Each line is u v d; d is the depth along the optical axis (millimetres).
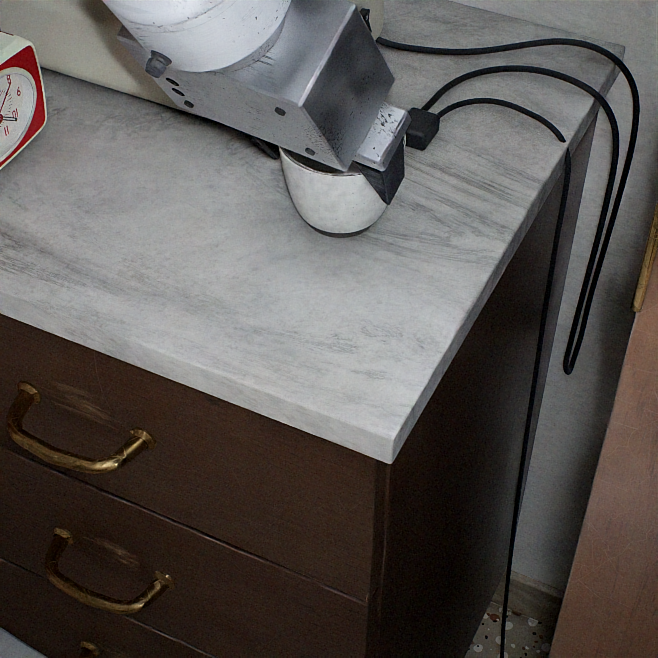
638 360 428
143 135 929
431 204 875
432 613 1130
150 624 1061
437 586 1107
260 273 824
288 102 634
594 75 986
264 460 821
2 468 998
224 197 879
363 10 947
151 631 1069
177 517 922
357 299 807
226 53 608
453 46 1014
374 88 693
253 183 890
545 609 1583
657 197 1118
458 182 892
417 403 753
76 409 888
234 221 861
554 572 1545
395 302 806
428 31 1030
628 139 1093
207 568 952
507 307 981
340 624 915
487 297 839
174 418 838
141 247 841
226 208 870
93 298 807
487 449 1113
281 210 869
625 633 532
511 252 863
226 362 768
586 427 1352
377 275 823
